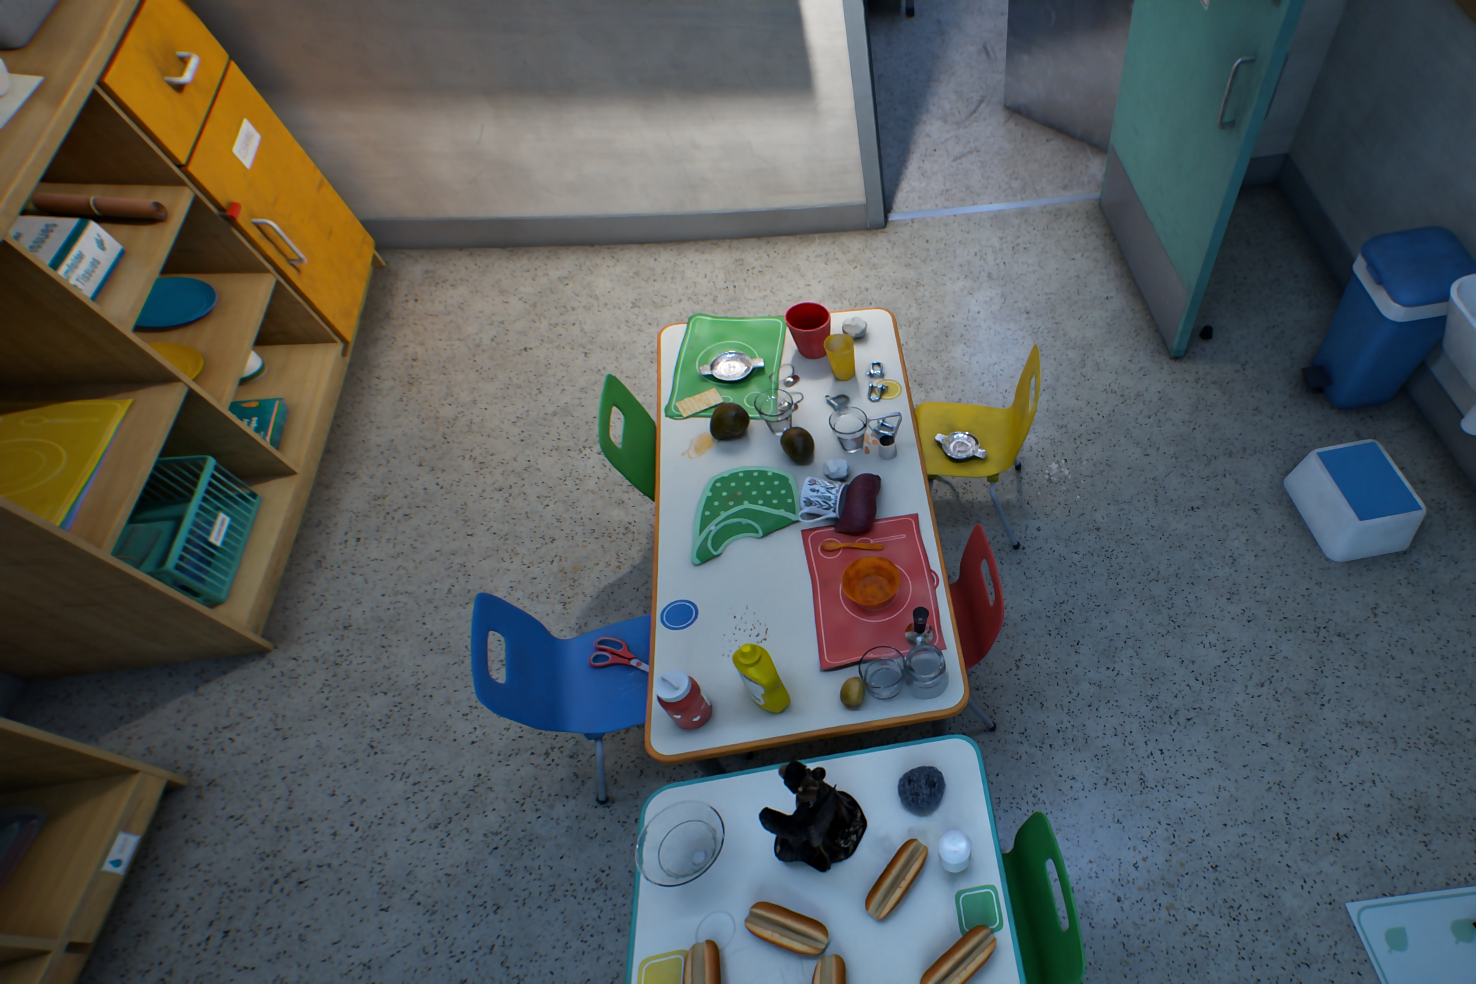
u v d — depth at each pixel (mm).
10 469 1837
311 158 2655
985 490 2390
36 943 1618
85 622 1887
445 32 2431
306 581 2181
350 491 2339
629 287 2844
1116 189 2946
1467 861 1833
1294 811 1879
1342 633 2137
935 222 3089
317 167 2677
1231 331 2778
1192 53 2300
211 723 1976
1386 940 1740
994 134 3398
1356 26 2731
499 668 2051
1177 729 1981
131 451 1876
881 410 1872
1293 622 2153
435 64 2487
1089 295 2877
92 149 2068
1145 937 1727
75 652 1967
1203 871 1801
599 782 1773
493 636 2100
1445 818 1882
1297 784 1913
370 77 2500
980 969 1233
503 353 2650
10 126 1829
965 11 3897
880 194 2951
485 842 1826
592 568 2216
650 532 2285
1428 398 2538
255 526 2162
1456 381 2436
